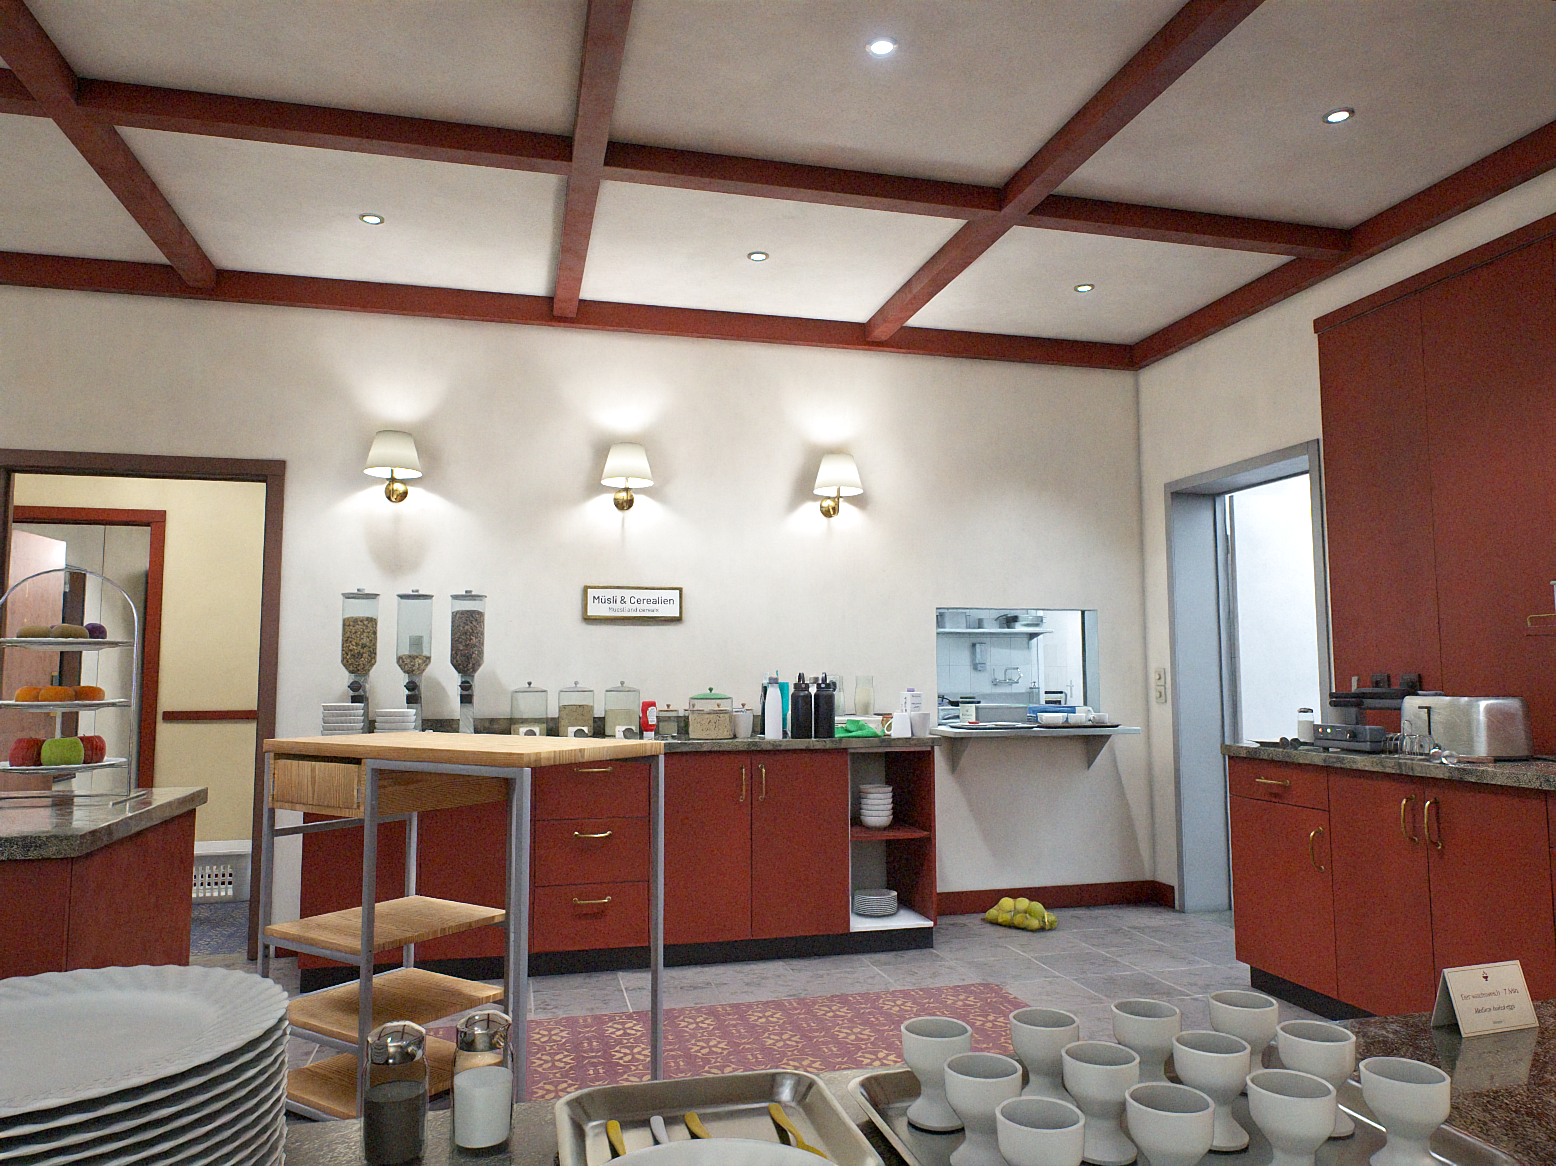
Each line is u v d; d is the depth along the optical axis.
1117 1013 0.775
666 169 3.487
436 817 4.020
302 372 4.631
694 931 4.222
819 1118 0.724
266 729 4.459
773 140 3.450
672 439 5.015
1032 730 5.020
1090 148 3.328
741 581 5.039
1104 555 5.533
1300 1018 3.583
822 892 4.365
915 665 5.221
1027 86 3.139
